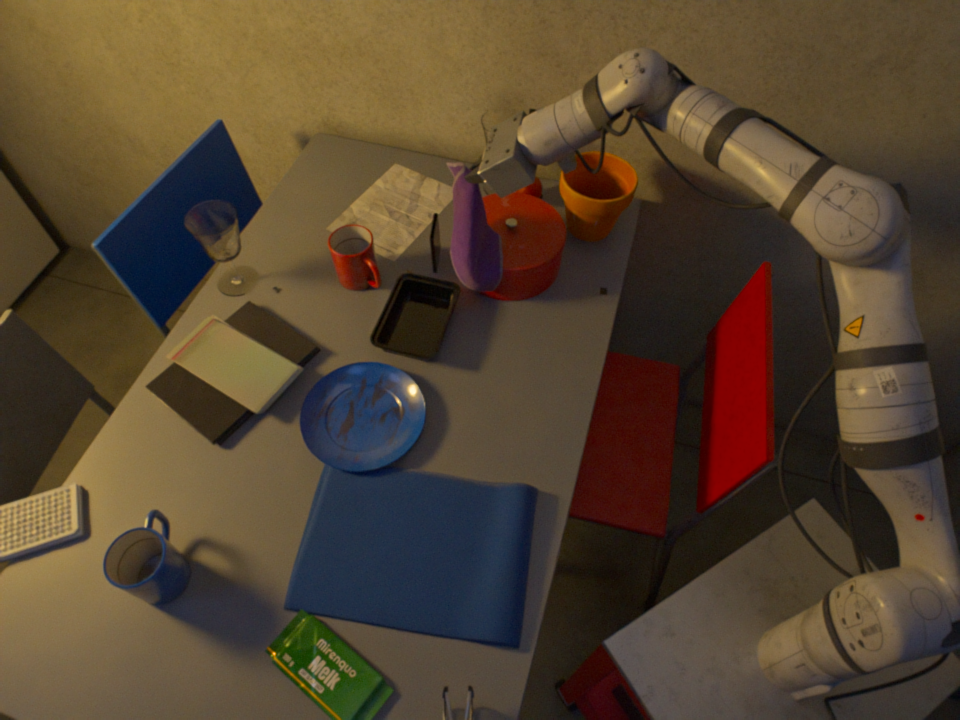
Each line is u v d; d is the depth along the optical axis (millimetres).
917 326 647
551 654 1493
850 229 617
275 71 1351
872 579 645
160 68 1436
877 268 671
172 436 993
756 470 925
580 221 1190
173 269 1293
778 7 965
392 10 1161
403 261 1207
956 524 1581
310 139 1481
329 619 843
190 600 853
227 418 991
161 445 984
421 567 878
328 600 851
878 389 625
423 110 1322
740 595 940
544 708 1428
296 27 1248
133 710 776
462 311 1141
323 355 1083
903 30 936
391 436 992
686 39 1048
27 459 1081
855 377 646
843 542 986
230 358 1042
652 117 818
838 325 1457
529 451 986
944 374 1477
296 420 1012
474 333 1113
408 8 1149
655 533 1201
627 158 1270
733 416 1050
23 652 811
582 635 1518
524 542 888
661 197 1321
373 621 839
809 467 1773
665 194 1312
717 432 1099
